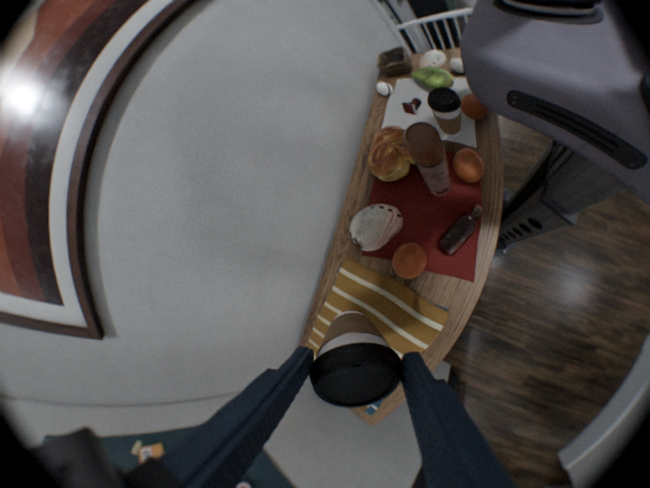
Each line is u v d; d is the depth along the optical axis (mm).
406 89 329
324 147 378
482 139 201
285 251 380
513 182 560
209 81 160
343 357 80
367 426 295
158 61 77
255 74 208
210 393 272
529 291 414
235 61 169
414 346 244
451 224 252
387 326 298
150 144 136
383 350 84
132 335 134
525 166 479
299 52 236
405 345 259
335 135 389
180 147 176
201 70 139
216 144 220
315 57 266
